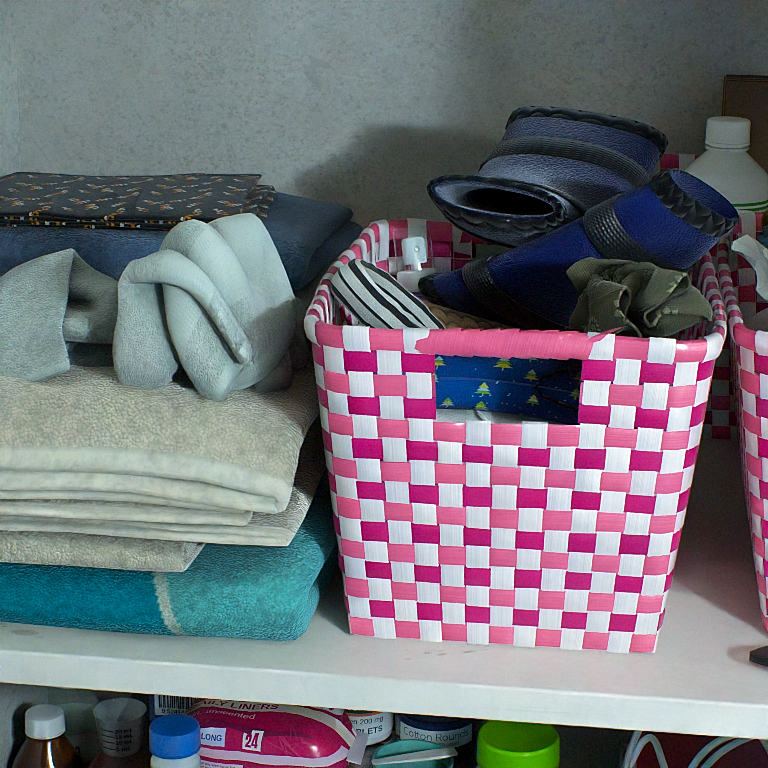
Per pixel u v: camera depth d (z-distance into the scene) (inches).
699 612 37.28
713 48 53.19
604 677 34.26
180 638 35.79
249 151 56.14
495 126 54.80
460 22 54.04
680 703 33.39
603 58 53.74
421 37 54.34
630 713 33.60
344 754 54.09
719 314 34.77
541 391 35.39
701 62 53.35
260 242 37.44
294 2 54.59
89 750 60.39
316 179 56.09
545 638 35.35
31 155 57.21
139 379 35.89
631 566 34.41
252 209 48.89
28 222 47.09
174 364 35.81
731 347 38.15
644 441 33.30
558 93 54.23
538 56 54.00
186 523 34.56
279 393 36.85
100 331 37.06
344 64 54.92
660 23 53.20
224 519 34.45
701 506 43.46
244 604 34.72
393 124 55.24
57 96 56.52
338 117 55.42
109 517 34.66
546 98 54.33
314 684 34.38
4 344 37.02
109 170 56.98
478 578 34.89
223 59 55.41
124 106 56.30
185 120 56.15
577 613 35.00
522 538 34.39
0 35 54.82
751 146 50.56
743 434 35.40
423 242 42.63
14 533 35.32
